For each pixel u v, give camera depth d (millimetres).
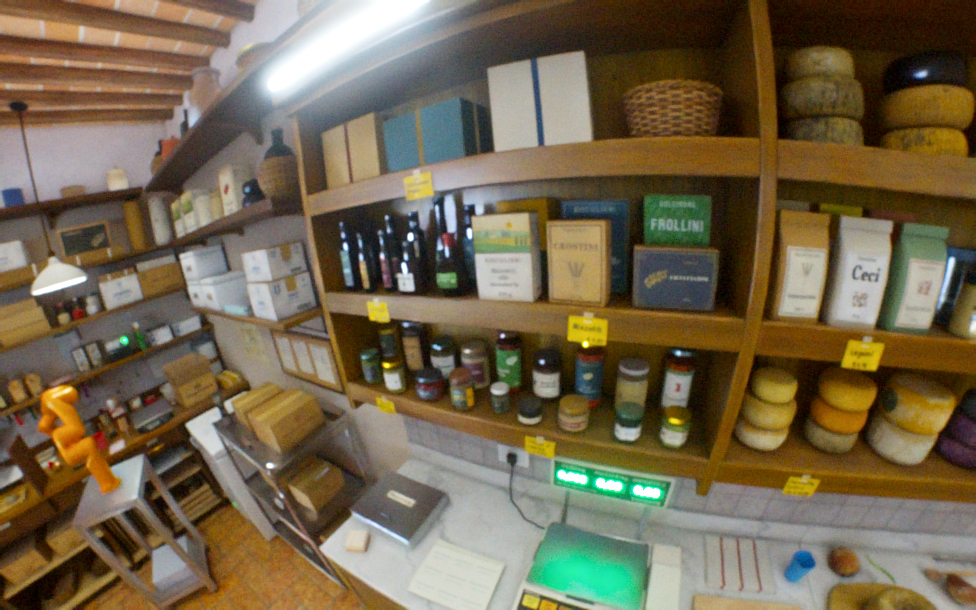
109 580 1154
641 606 633
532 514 1083
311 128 814
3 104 678
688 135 451
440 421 897
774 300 466
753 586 639
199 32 988
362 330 1104
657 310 586
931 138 247
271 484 1582
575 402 764
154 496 1548
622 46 542
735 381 504
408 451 1466
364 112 879
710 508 851
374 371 1049
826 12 274
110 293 1533
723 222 613
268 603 1360
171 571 1227
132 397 1831
